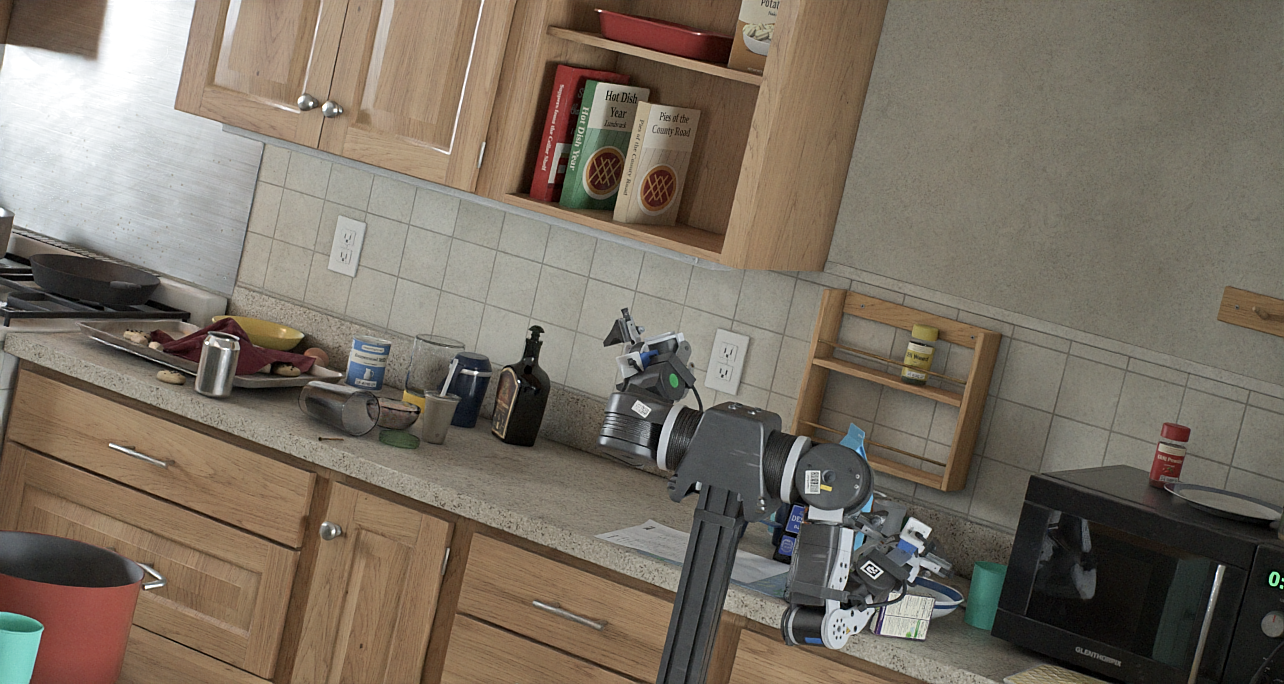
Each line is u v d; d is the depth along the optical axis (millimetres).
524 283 5444
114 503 5208
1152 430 4761
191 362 5209
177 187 5907
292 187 5748
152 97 5944
